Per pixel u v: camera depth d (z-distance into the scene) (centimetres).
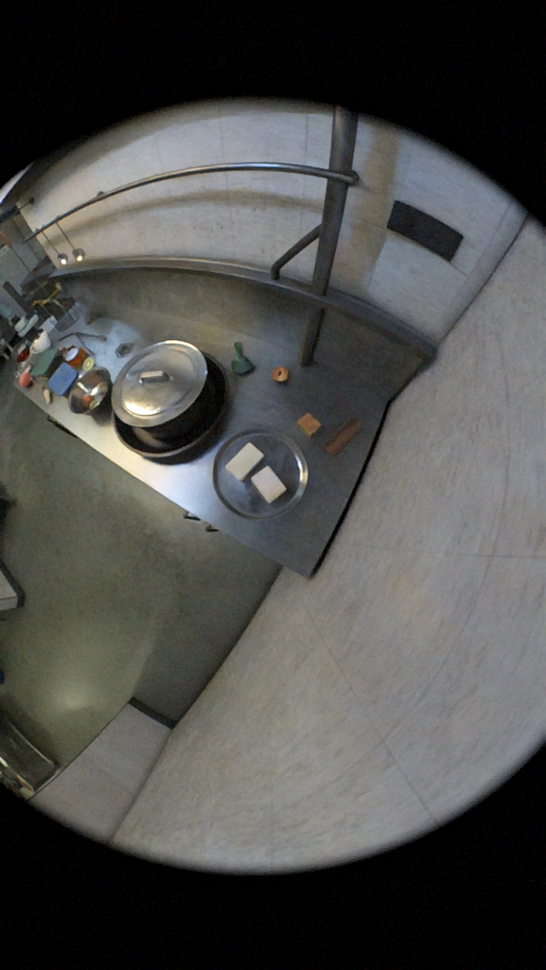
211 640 131.5
